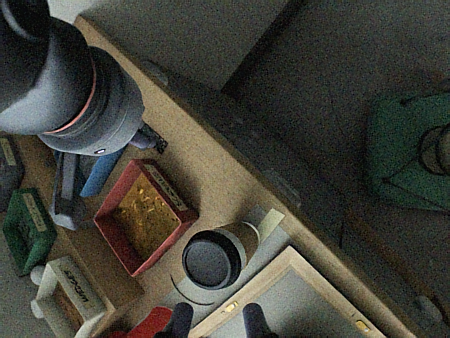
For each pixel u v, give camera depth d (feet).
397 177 2.774
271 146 2.726
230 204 1.200
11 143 1.731
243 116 3.179
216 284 0.846
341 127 3.604
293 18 3.831
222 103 2.996
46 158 1.803
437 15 2.812
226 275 0.823
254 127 3.023
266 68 4.087
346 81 3.532
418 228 3.113
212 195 1.241
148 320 1.294
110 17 1.983
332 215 2.034
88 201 1.685
